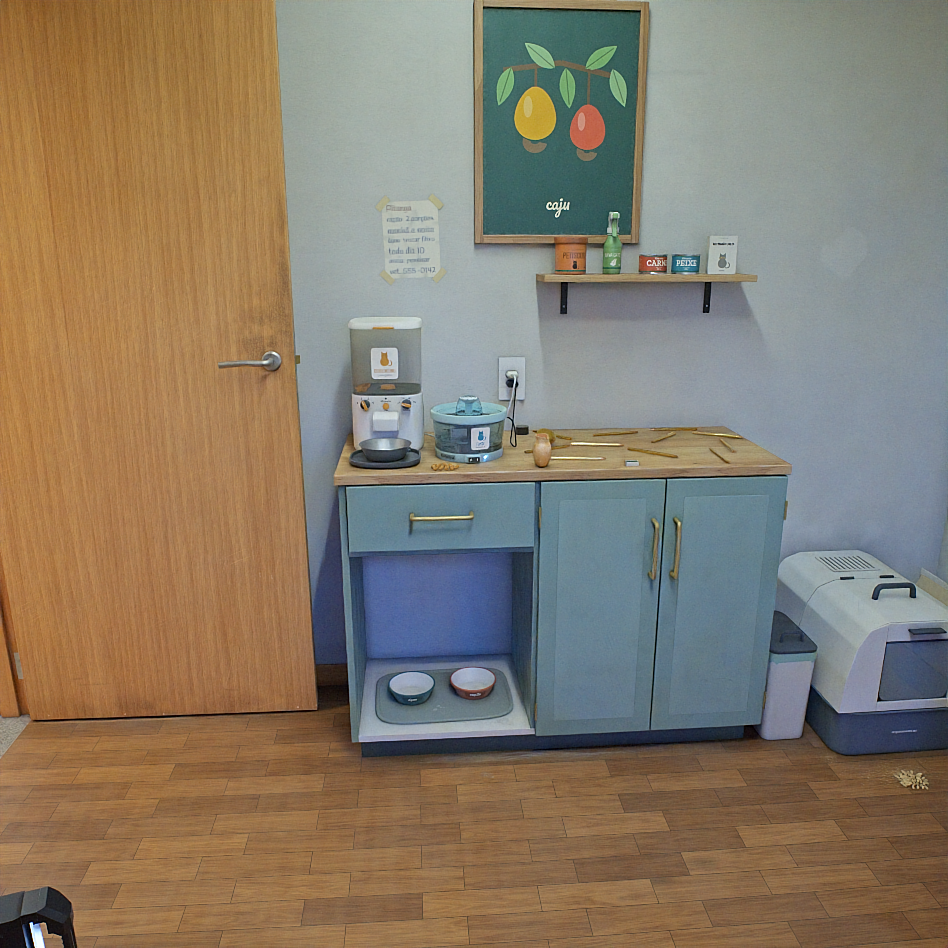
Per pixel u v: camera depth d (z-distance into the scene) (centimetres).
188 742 218.3
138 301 198.0
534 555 195.6
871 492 245.0
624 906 163.0
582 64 204.6
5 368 199.8
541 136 208.6
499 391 226.6
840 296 227.6
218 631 223.6
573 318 223.5
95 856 176.4
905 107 214.8
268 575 220.2
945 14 209.0
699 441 216.4
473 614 243.5
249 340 202.7
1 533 211.2
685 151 213.6
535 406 229.5
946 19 209.4
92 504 211.0
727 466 191.9
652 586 198.4
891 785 199.3
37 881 169.0
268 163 191.8
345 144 206.7
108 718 229.3
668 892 166.6
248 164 191.5
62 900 112.3
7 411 202.7
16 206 189.8
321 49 200.1
